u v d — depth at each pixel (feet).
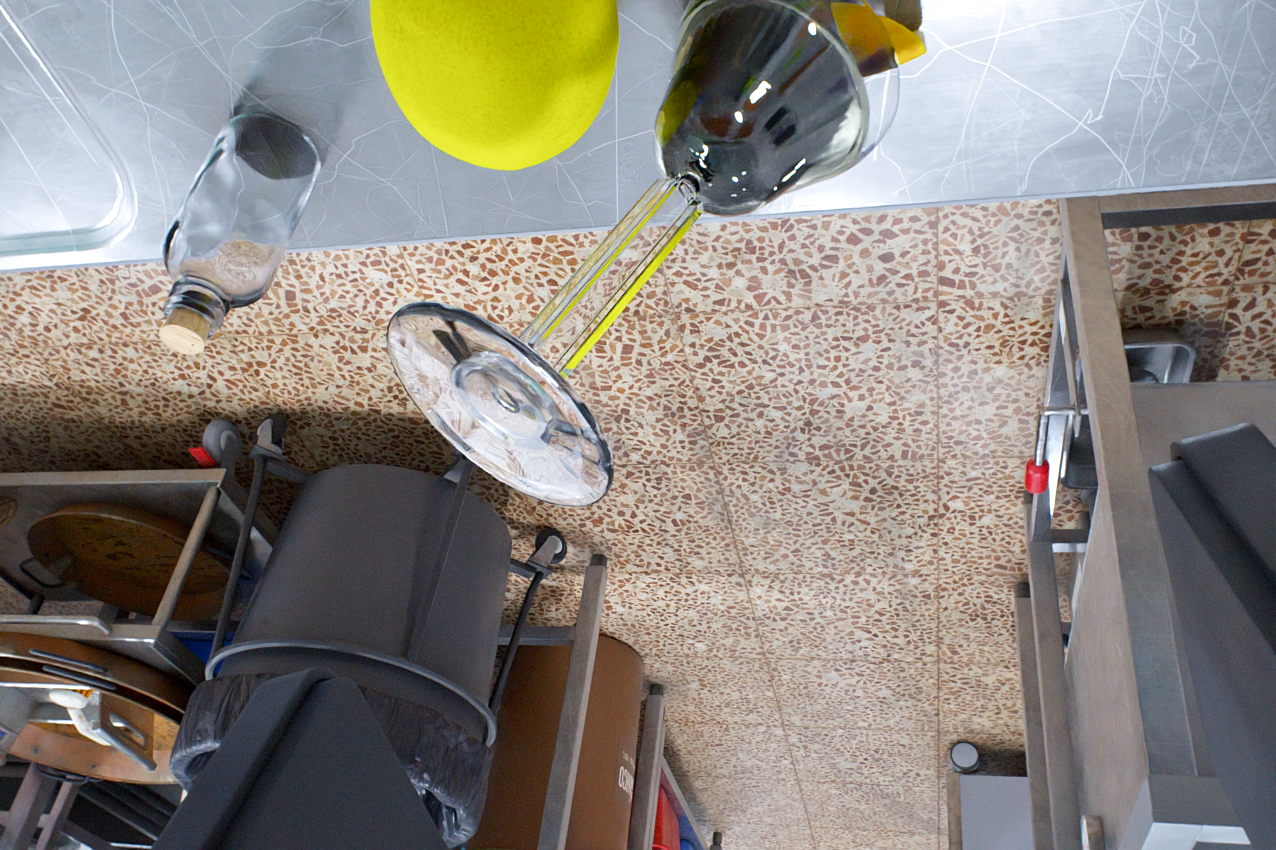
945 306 5.506
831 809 11.359
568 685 7.269
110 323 6.454
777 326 5.771
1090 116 1.271
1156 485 0.261
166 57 1.368
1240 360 5.547
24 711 6.838
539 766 8.111
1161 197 4.435
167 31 1.337
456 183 1.472
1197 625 0.261
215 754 0.291
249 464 7.488
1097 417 3.865
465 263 5.690
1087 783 5.097
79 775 7.594
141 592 8.013
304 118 1.417
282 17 1.301
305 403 6.845
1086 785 5.130
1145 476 3.690
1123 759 4.157
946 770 10.173
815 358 5.931
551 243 5.501
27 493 7.152
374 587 5.992
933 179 1.369
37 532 7.327
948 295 5.444
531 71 1.052
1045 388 5.892
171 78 1.392
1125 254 5.101
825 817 11.570
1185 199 4.402
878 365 5.913
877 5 1.195
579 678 7.283
